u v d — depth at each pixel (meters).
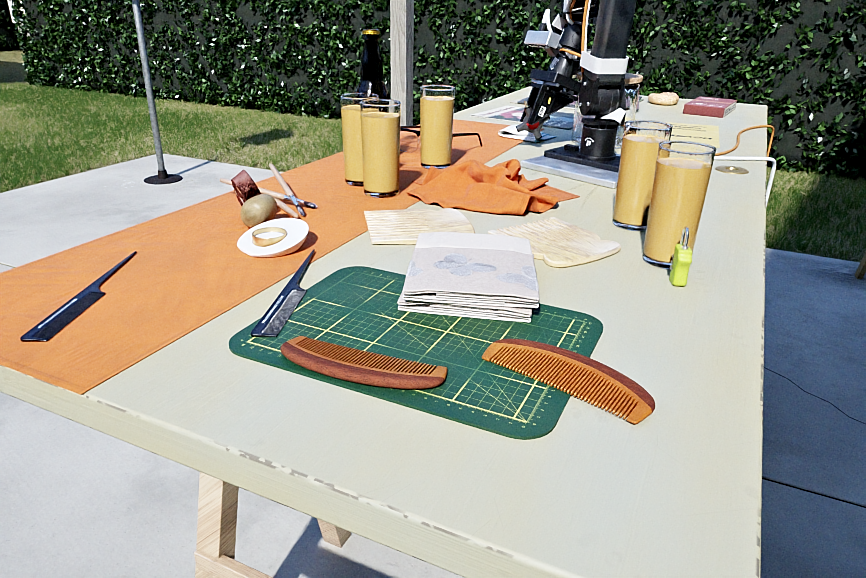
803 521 1.425
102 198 3.479
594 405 0.503
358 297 0.664
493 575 0.380
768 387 1.915
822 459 1.619
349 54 5.453
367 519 0.410
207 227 0.854
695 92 4.426
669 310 0.659
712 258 0.793
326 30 5.438
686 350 0.584
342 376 0.515
